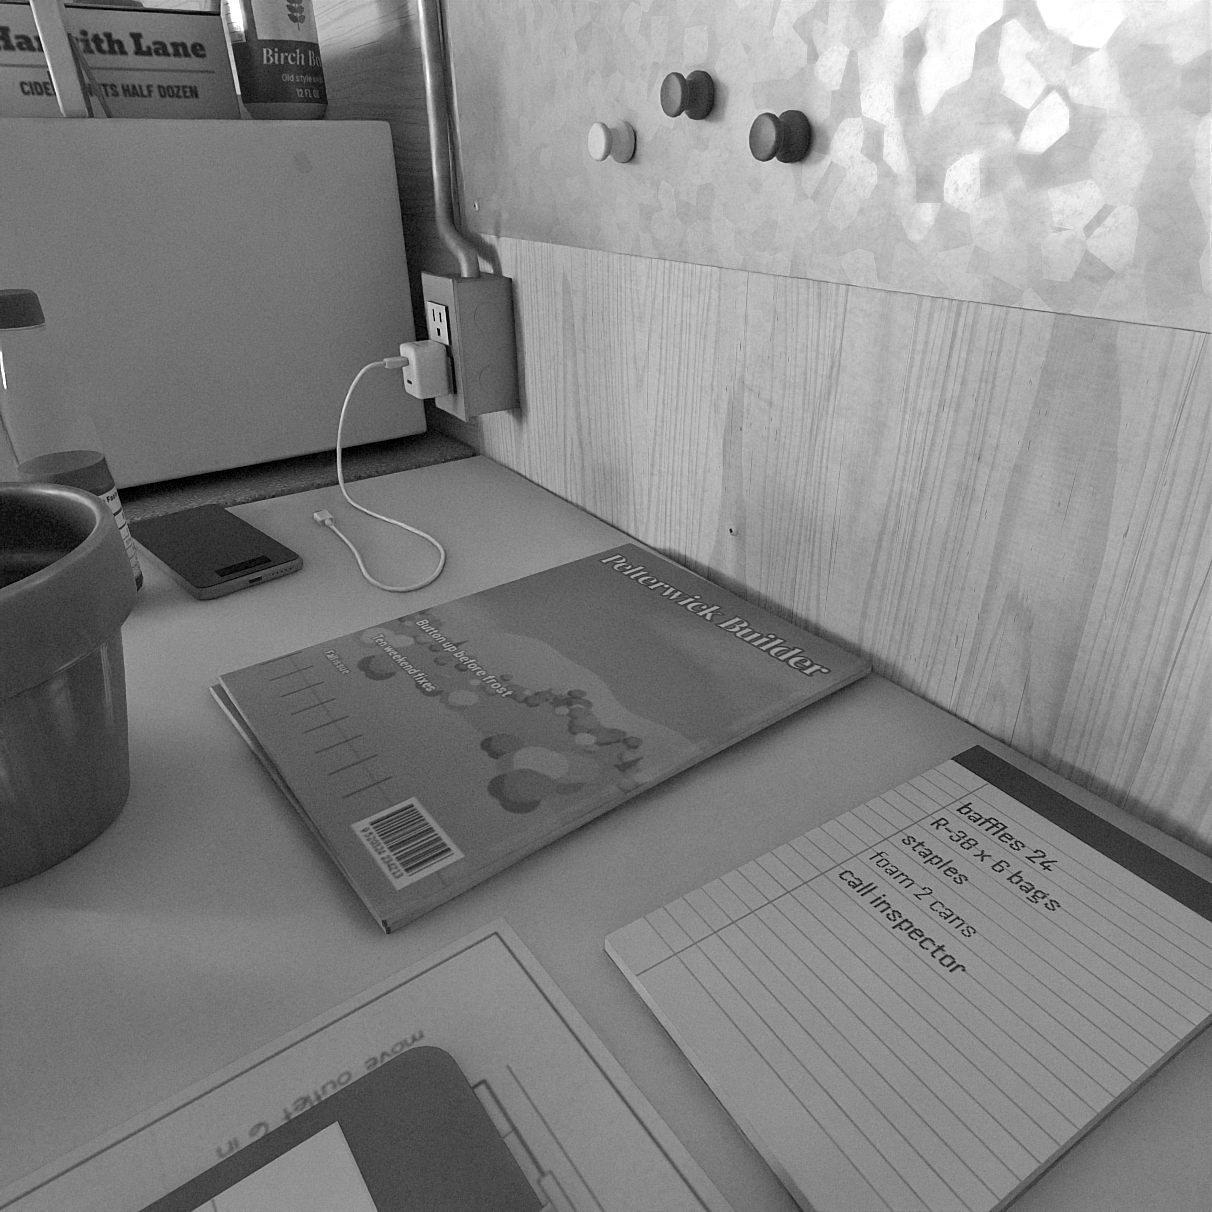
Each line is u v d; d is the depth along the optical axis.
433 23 0.648
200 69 0.696
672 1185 0.235
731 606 0.509
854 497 0.445
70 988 0.295
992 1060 0.258
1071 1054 0.260
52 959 0.306
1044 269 0.331
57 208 0.605
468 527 0.649
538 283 0.645
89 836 0.353
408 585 0.563
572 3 0.520
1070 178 0.315
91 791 0.346
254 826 0.364
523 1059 0.268
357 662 0.460
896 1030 0.267
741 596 0.546
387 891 0.317
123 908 0.326
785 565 0.504
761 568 0.522
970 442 0.381
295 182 0.680
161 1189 0.237
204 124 0.634
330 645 0.476
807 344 0.443
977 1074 0.254
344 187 0.701
